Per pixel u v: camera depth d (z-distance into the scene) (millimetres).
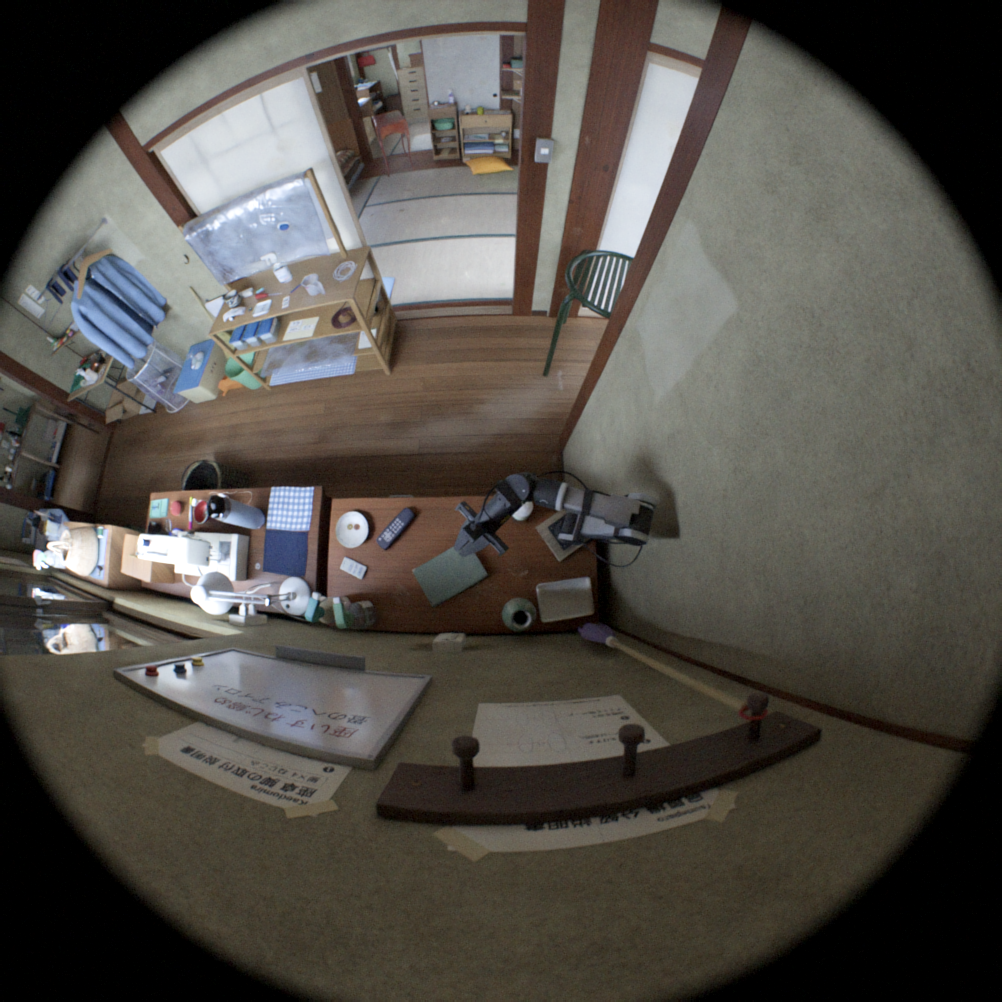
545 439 1916
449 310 2149
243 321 1343
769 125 166
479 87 2032
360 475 1866
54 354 1033
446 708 411
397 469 1874
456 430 1929
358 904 83
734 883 73
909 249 92
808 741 171
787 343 297
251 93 457
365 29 343
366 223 2476
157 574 917
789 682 285
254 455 1903
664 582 677
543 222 1389
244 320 1344
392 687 462
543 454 1895
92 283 759
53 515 1003
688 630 559
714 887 76
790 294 269
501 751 289
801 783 131
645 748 263
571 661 650
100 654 274
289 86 502
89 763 79
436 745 301
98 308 843
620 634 891
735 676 392
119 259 870
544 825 168
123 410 1890
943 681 84
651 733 293
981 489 76
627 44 416
